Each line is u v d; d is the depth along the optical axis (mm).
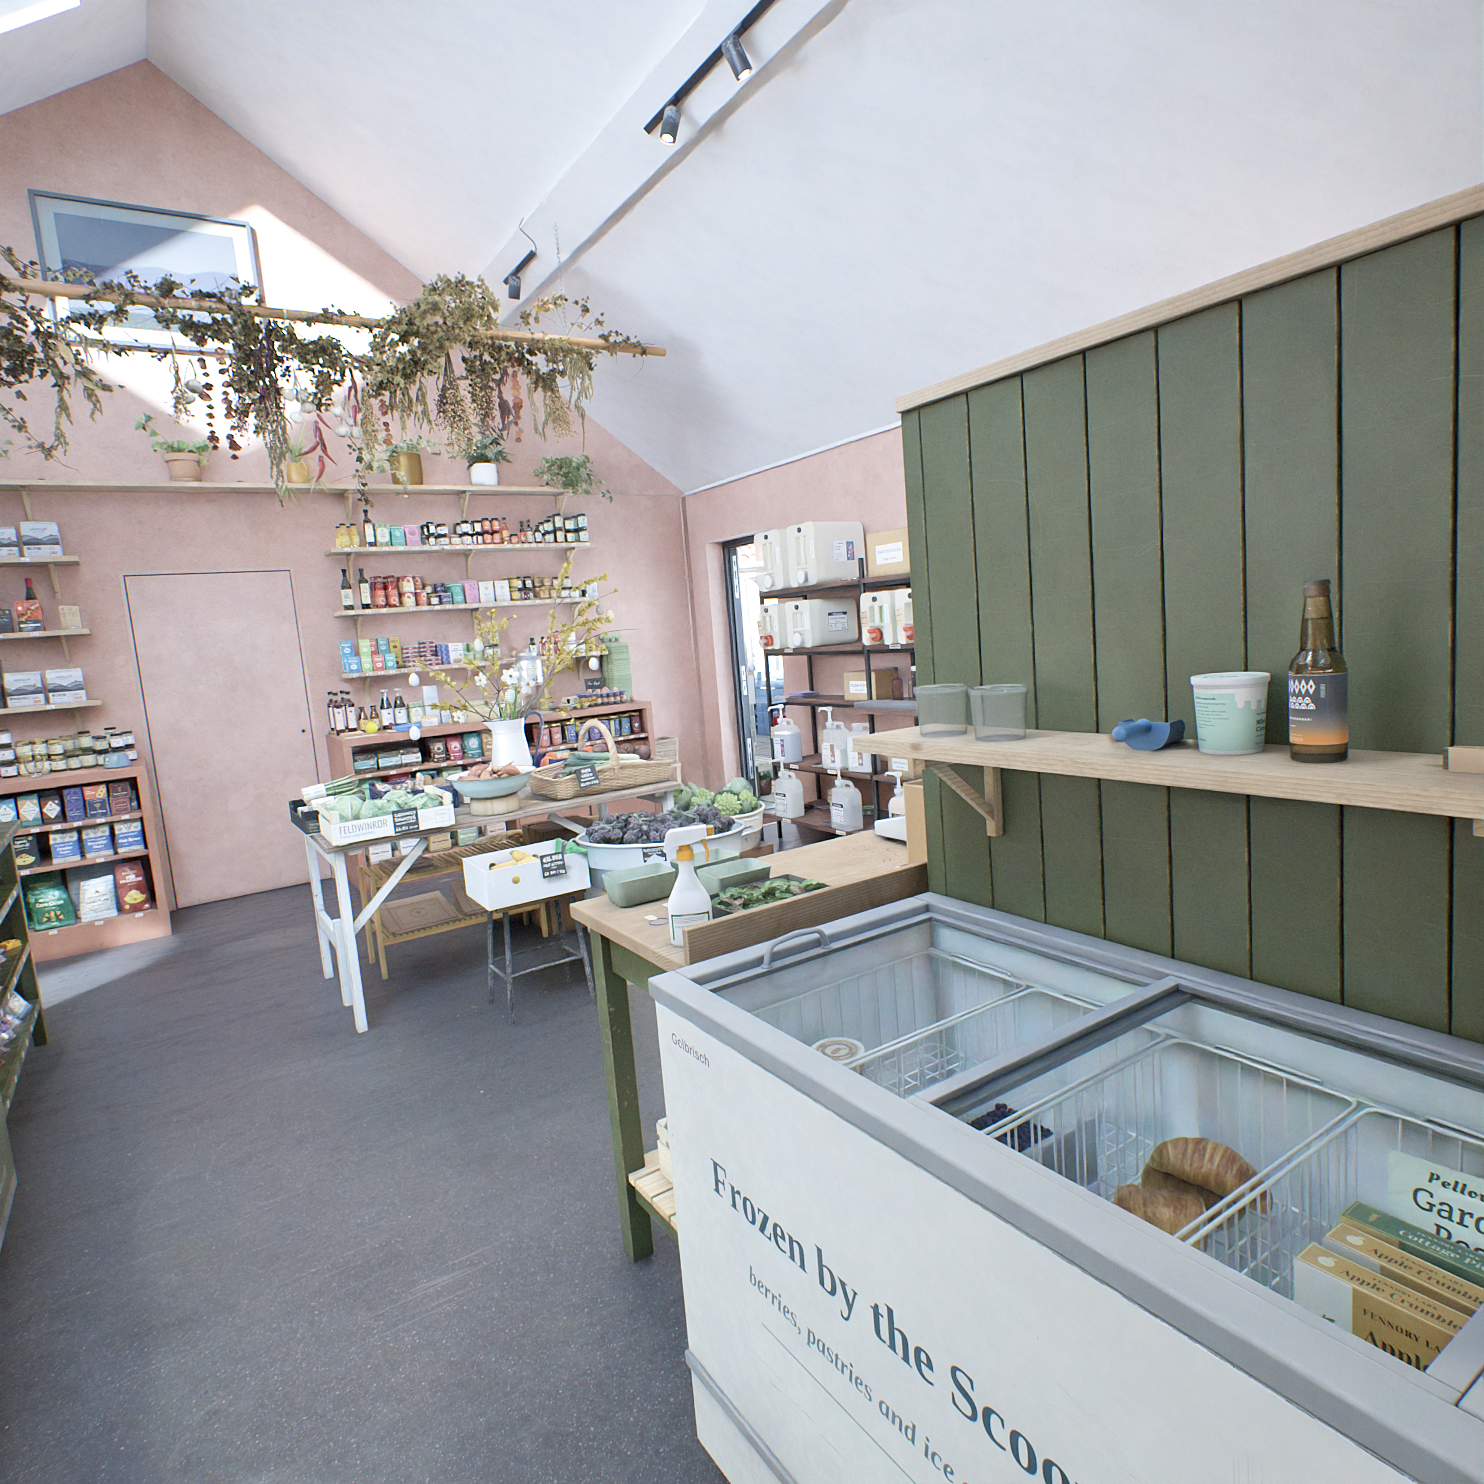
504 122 4519
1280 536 1226
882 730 5785
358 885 5740
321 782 6044
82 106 5171
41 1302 2165
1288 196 3183
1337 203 3132
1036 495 1541
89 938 4910
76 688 5147
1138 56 2988
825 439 5808
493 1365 1864
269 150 5613
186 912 5558
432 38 4234
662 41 3716
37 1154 2847
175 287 3974
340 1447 1700
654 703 7356
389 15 4222
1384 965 1189
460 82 4406
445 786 4016
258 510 5757
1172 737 1293
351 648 6060
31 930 4853
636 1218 2127
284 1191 2538
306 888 5905
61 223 5136
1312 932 1260
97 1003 4126
